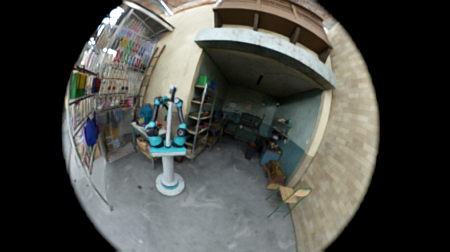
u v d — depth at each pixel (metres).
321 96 0.969
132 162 1.303
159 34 1.378
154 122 0.951
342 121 0.541
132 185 0.878
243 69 2.171
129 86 1.330
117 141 1.350
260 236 0.632
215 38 0.949
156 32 1.230
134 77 1.357
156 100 1.034
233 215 1.039
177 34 1.288
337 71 0.466
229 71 2.642
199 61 1.391
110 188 0.504
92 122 0.341
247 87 4.124
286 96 3.004
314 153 1.127
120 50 0.557
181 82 1.517
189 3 0.864
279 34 0.842
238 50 1.150
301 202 0.899
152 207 0.758
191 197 1.218
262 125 4.415
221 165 2.316
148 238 0.282
